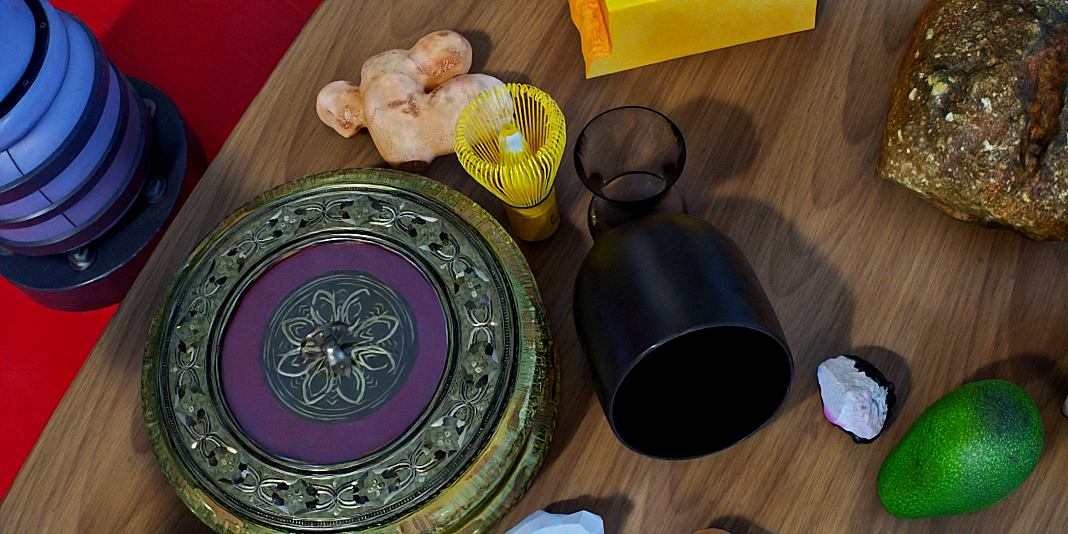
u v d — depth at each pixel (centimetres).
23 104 74.7
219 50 101.5
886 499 59.5
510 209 68.1
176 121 93.4
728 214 70.0
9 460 88.4
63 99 78.1
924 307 65.7
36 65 75.6
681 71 74.6
